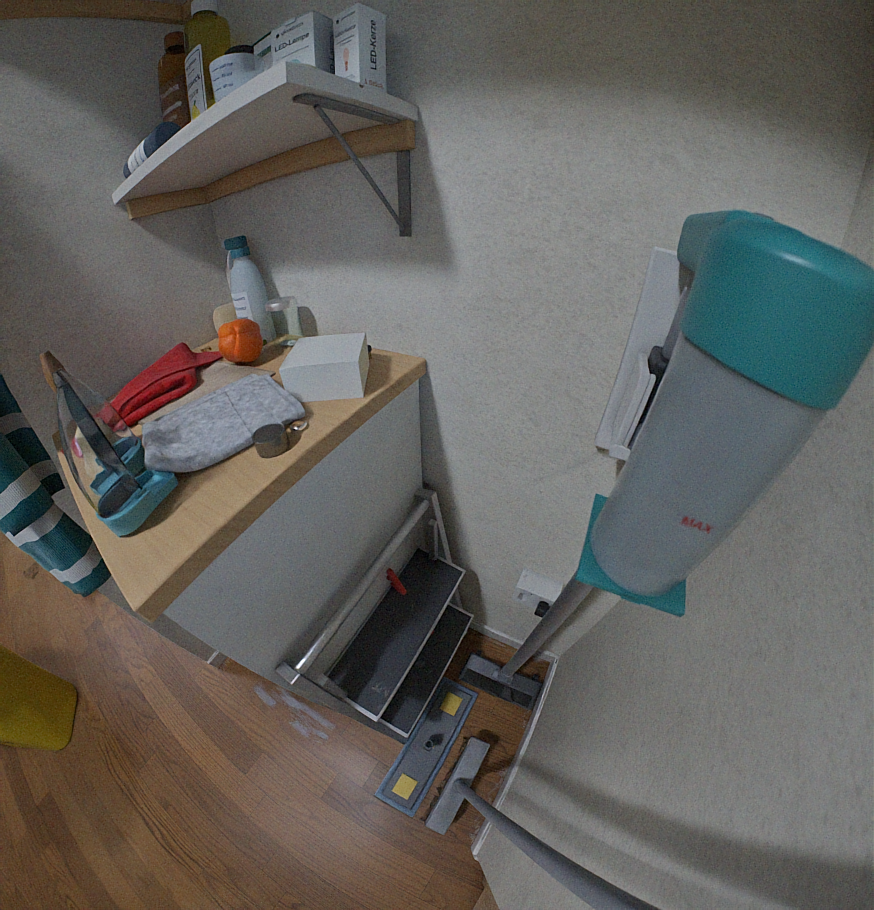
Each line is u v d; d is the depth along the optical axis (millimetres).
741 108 131
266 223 462
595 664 569
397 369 462
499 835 465
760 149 145
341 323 531
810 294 65
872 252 109
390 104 231
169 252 459
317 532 397
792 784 82
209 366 500
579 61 171
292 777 656
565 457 479
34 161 179
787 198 157
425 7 173
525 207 298
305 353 390
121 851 351
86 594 355
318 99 181
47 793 376
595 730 405
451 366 482
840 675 94
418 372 485
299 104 190
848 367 69
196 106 262
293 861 473
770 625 178
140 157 255
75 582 339
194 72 223
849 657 93
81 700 662
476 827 575
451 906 408
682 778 177
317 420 366
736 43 92
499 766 704
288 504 334
